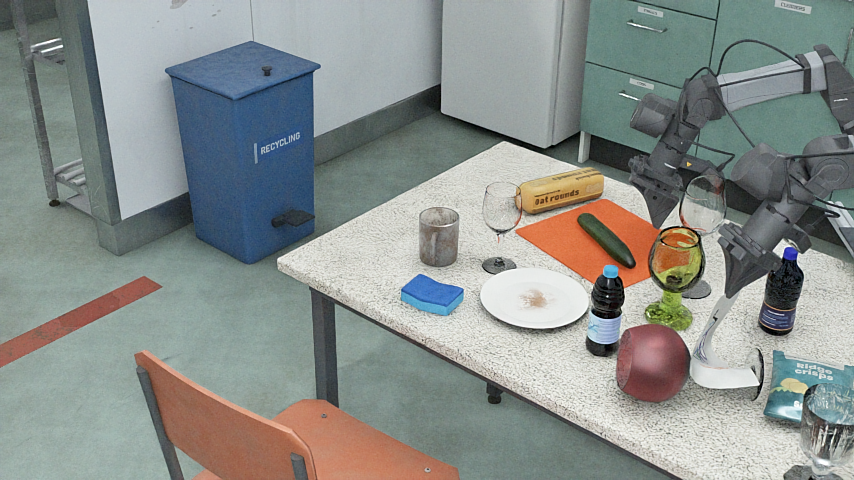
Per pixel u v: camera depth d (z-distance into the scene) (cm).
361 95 416.6
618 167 409.7
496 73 417.2
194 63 332.6
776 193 152.9
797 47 336.3
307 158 347.1
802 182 152.3
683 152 195.5
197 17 341.2
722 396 170.8
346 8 393.2
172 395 166.4
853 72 327.4
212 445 166.3
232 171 328.4
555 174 240.3
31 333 310.1
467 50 422.6
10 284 333.3
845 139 153.4
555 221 220.4
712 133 368.5
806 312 192.3
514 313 189.7
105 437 270.7
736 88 187.8
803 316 191.2
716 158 371.3
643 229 217.9
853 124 188.7
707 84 188.1
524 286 197.6
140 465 261.8
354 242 212.5
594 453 267.6
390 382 292.0
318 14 383.0
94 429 273.4
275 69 328.9
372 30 408.6
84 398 284.4
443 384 291.5
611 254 205.4
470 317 189.7
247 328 313.8
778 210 154.9
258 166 330.7
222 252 351.9
